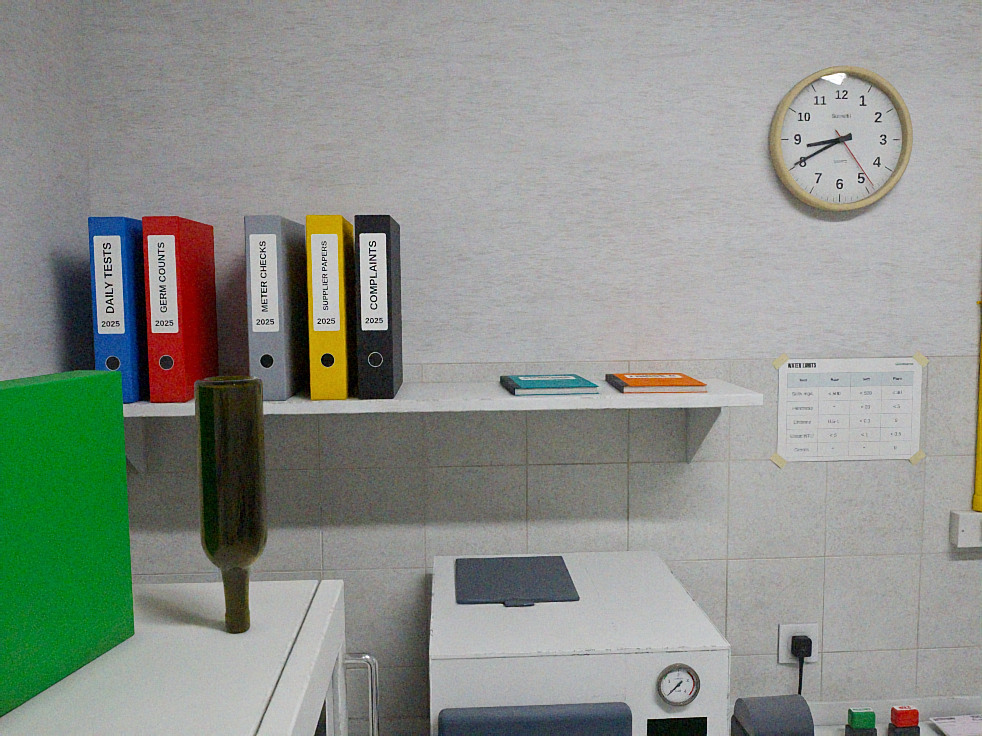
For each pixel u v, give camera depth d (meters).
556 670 1.317
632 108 1.770
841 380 1.840
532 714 1.285
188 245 1.546
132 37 1.706
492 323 1.794
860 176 1.769
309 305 1.510
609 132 1.771
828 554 1.875
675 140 1.780
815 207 1.790
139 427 1.739
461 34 1.739
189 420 1.777
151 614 1.117
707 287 1.811
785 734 1.702
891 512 1.874
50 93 1.556
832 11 1.773
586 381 1.652
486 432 1.812
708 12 1.760
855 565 1.881
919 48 1.789
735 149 1.788
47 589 0.907
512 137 1.762
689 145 1.782
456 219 1.771
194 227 1.589
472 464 1.816
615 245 1.793
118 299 1.493
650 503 1.844
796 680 1.897
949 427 1.864
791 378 1.834
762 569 1.870
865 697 1.910
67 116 1.626
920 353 1.843
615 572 1.671
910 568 1.888
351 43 1.729
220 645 1.019
